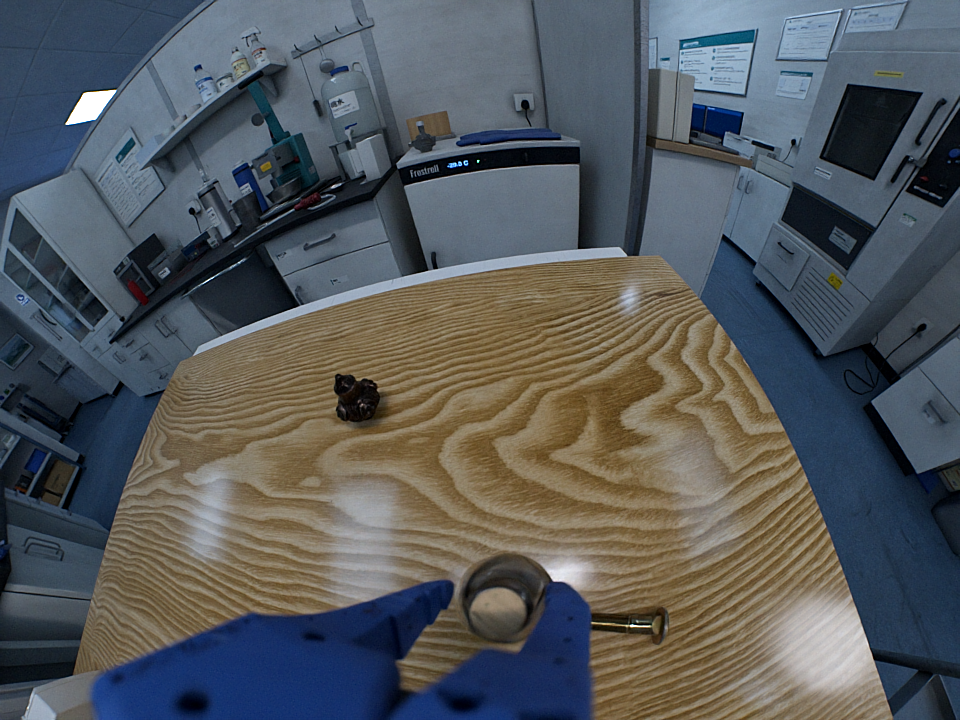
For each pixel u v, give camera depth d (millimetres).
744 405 168
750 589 89
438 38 657
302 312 360
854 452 519
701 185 516
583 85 557
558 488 170
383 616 53
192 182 915
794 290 938
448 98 903
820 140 433
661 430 177
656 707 64
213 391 294
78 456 1347
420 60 738
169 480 212
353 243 838
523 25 605
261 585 143
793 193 745
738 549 108
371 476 196
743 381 181
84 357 1586
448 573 147
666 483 154
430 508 176
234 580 144
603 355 228
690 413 179
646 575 121
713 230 621
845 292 587
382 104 892
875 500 363
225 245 902
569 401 208
